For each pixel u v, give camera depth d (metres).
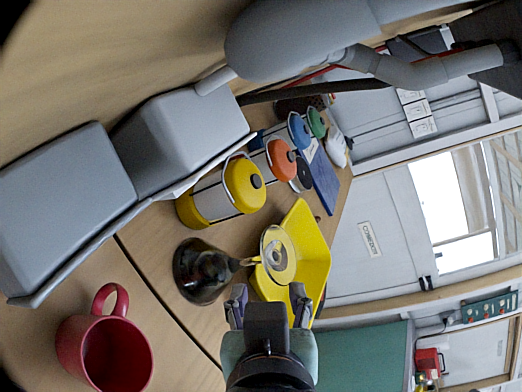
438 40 0.607
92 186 0.093
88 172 0.093
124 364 0.257
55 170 0.079
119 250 0.340
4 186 0.059
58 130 0.080
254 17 0.069
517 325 1.722
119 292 0.250
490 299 1.617
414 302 1.816
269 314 0.149
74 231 0.083
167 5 0.051
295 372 0.128
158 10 0.051
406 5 0.061
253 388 0.111
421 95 1.236
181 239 0.445
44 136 0.074
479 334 1.919
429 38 0.612
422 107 1.262
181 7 0.056
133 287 0.344
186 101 0.147
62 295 0.249
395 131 1.402
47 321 0.220
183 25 0.069
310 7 0.062
